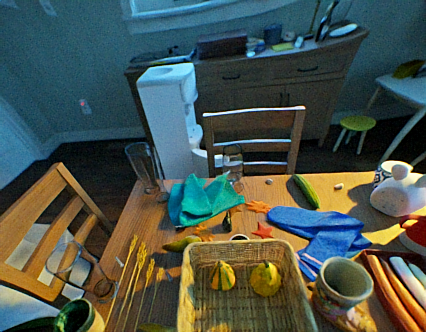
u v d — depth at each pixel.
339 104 2.401
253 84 1.899
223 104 2.051
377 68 2.182
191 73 1.429
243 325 0.541
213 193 0.861
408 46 2.109
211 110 2.102
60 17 2.150
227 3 1.893
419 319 0.511
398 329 0.508
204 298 0.597
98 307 0.623
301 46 1.765
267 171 1.088
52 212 2.095
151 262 0.687
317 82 1.842
